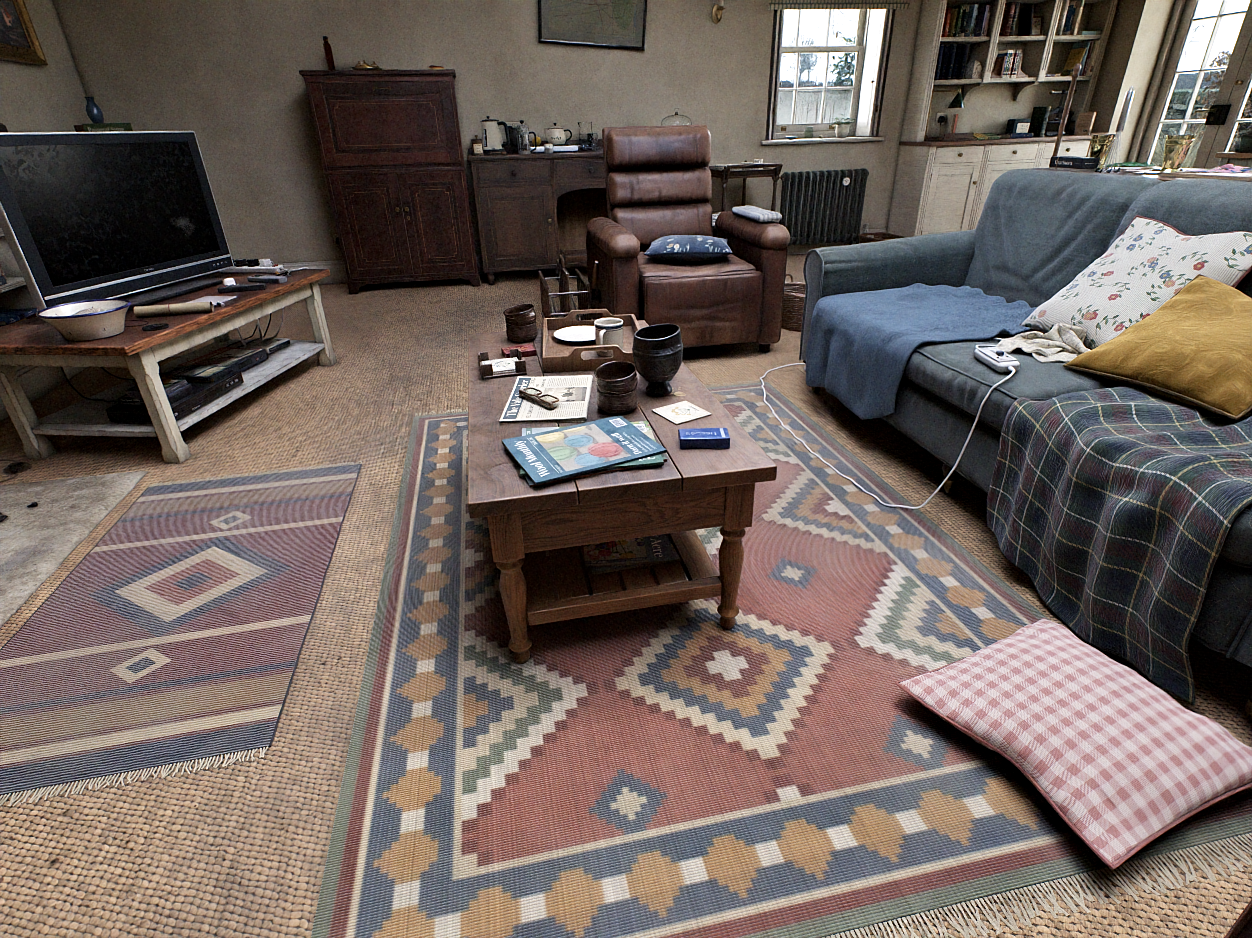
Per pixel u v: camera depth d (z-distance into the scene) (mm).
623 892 1025
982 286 2628
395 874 1059
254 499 2155
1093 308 1909
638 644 1510
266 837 1126
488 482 1275
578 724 1313
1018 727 1170
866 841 1088
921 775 1194
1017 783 1177
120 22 4293
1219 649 1271
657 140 3490
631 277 3050
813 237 5718
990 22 5190
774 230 3098
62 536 1957
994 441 1766
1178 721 1154
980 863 1053
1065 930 971
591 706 1352
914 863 1055
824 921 982
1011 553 1658
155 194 2759
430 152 4560
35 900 1047
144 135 2691
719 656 1470
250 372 2939
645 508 1335
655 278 3056
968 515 1973
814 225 5732
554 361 1822
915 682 1311
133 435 2389
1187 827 1100
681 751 1251
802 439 2458
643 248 3749
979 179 5500
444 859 1078
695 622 1571
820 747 1252
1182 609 1280
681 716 1324
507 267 4982
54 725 1349
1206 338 1547
